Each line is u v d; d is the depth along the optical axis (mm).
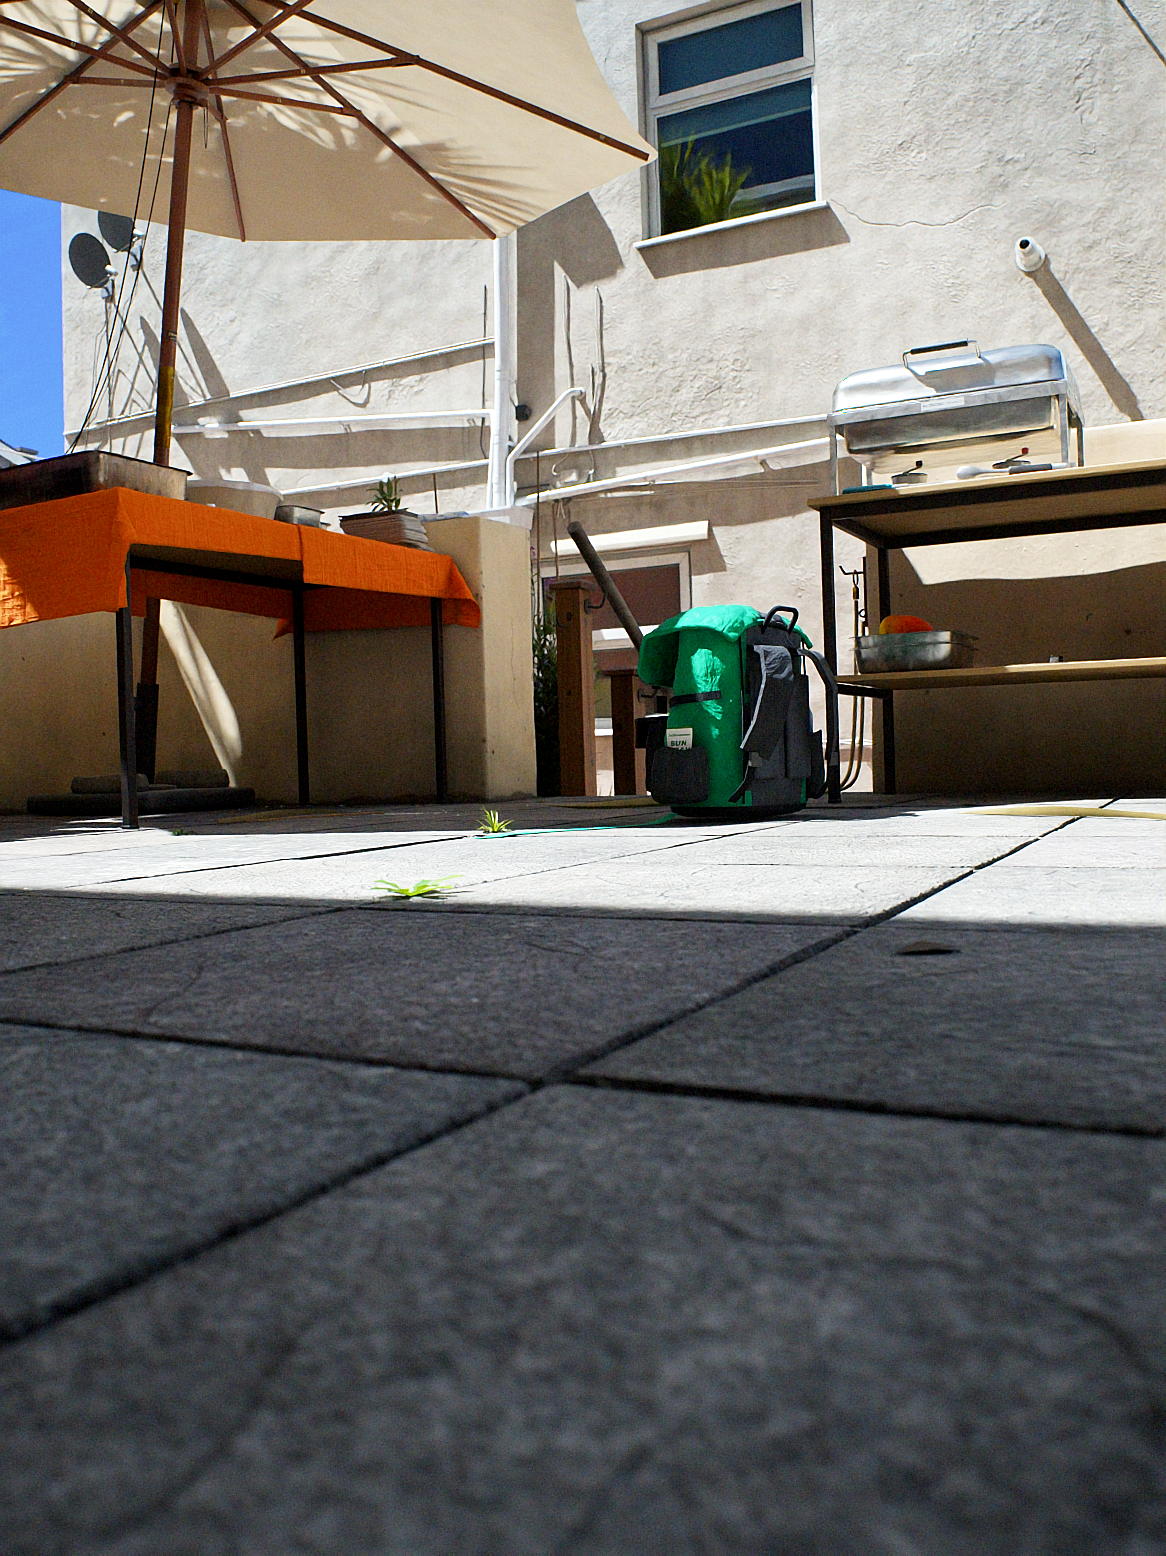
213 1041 612
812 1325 284
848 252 7257
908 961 771
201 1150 431
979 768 3454
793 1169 393
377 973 791
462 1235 346
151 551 3446
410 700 3995
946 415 3000
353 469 8898
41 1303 307
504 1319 293
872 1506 213
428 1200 375
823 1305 294
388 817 3066
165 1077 535
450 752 3933
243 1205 375
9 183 4709
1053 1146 404
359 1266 327
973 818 2232
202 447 9535
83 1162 419
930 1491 216
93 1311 301
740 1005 653
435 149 4417
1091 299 6663
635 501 7913
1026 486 2805
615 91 7900
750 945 857
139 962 862
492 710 3906
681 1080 505
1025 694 3393
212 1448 239
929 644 2949
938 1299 294
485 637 3880
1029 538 3379
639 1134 435
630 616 4379
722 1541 205
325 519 9021
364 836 2277
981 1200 359
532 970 785
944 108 6974
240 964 841
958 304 6978
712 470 7673
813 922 964
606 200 7949
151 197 4871
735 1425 242
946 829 1967
